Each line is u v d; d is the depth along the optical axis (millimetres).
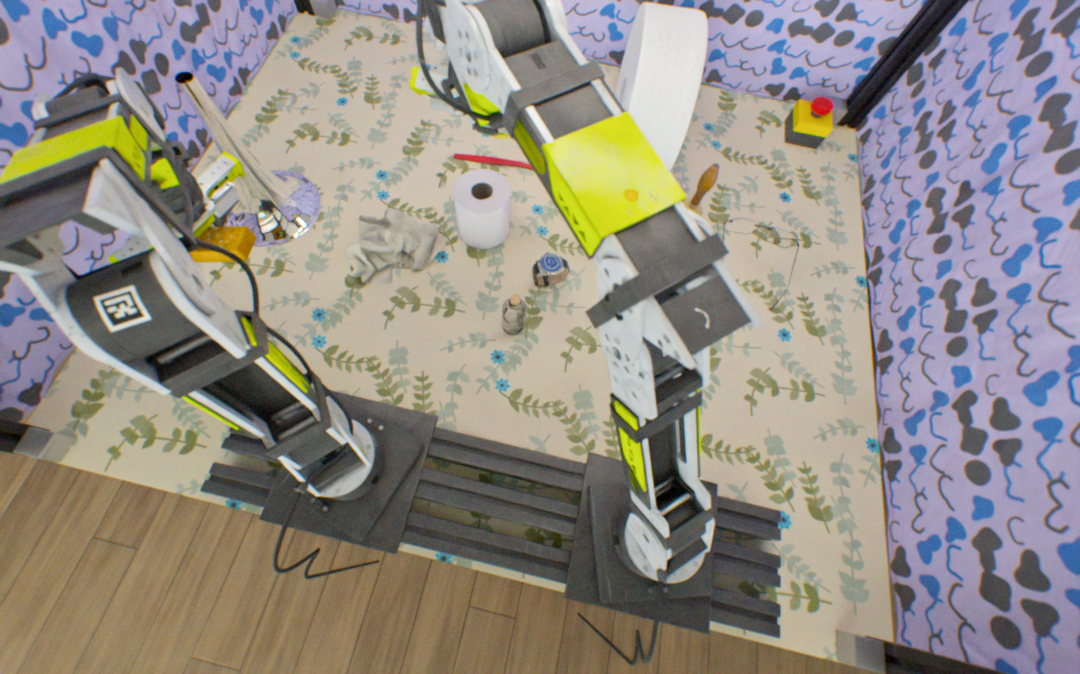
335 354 754
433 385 742
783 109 1028
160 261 281
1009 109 657
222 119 671
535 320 796
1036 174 595
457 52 360
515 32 326
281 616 1323
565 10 971
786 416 754
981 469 577
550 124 314
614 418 416
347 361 750
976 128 704
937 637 586
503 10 323
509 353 770
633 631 1354
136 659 1267
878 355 802
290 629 1312
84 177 273
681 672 1321
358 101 970
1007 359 578
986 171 674
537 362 767
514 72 322
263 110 947
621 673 1313
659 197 305
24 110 605
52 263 278
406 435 649
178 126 830
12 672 1241
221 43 885
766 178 948
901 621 642
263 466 681
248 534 1399
